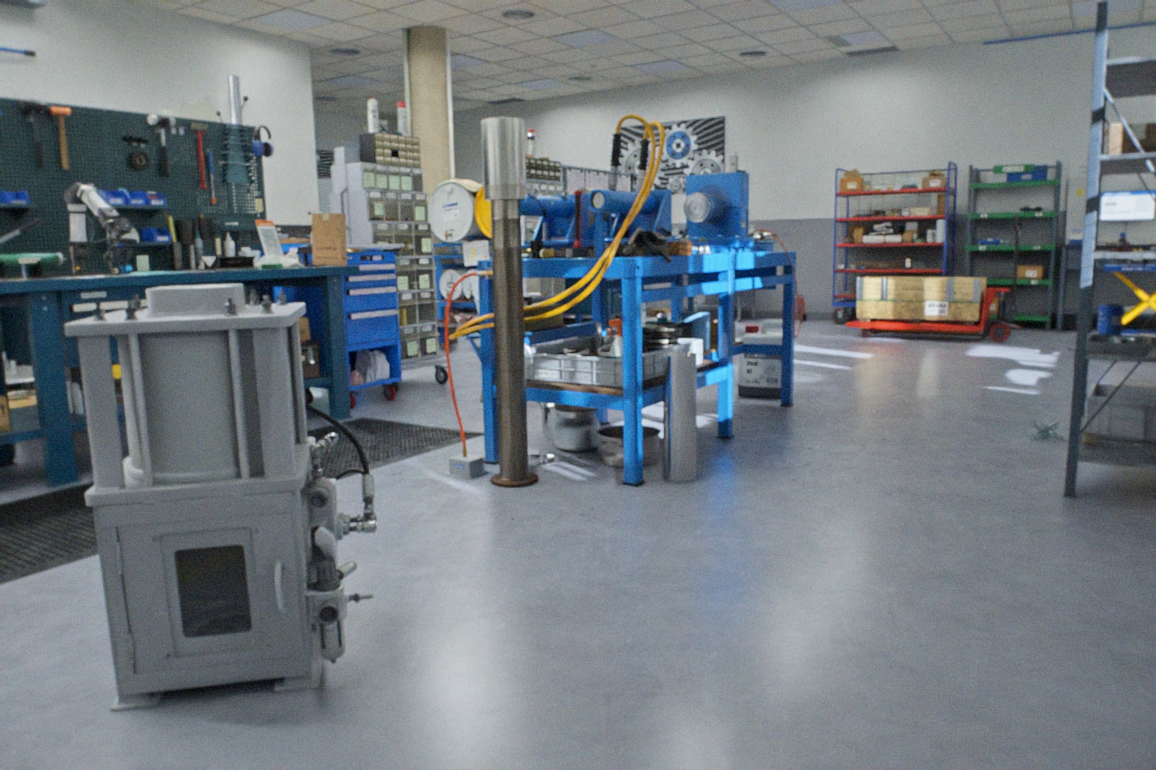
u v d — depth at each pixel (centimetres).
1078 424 309.0
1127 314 690.3
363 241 561.9
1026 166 878.4
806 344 812.9
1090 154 294.2
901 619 216.1
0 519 311.0
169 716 176.8
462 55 954.2
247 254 488.6
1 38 634.5
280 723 173.9
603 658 199.7
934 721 169.2
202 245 472.6
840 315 998.2
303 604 186.1
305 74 879.5
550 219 404.2
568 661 198.6
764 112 1068.9
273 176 855.9
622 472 365.1
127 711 178.9
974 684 183.0
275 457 180.6
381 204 565.8
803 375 622.2
